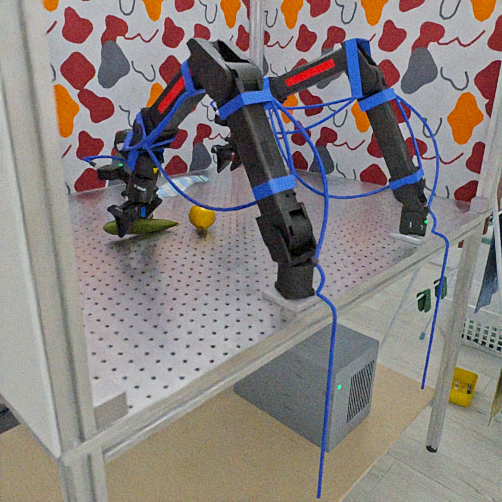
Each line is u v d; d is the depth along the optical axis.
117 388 0.524
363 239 1.098
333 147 1.686
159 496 1.210
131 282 0.859
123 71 1.438
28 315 0.423
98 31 1.351
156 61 1.512
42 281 0.416
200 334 0.699
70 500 0.546
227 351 0.659
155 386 0.584
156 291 0.827
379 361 2.181
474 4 1.269
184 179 1.610
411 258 1.017
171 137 0.961
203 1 1.583
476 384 2.036
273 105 0.778
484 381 2.056
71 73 1.326
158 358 0.640
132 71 1.460
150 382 0.592
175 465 1.304
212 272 0.907
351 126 1.615
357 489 1.518
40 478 1.255
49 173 0.396
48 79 0.376
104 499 0.553
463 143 1.378
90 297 0.801
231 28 1.700
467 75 1.325
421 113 1.440
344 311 0.876
